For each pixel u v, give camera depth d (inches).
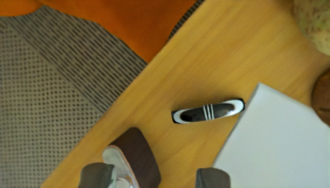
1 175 58.22
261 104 19.61
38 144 56.01
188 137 20.72
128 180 16.65
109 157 17.24
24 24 53.46
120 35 32.60
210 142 20.51
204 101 20.22
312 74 18.86
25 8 33.75
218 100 20.06
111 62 51.62
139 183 17.52
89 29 51.55
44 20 52.73
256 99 19.62
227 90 19.88
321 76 18.59
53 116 54.76
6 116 56.41
